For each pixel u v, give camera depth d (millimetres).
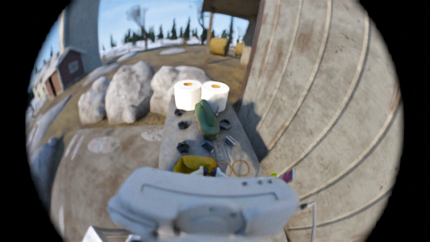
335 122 289
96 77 3018
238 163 313
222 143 363
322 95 346
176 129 383
